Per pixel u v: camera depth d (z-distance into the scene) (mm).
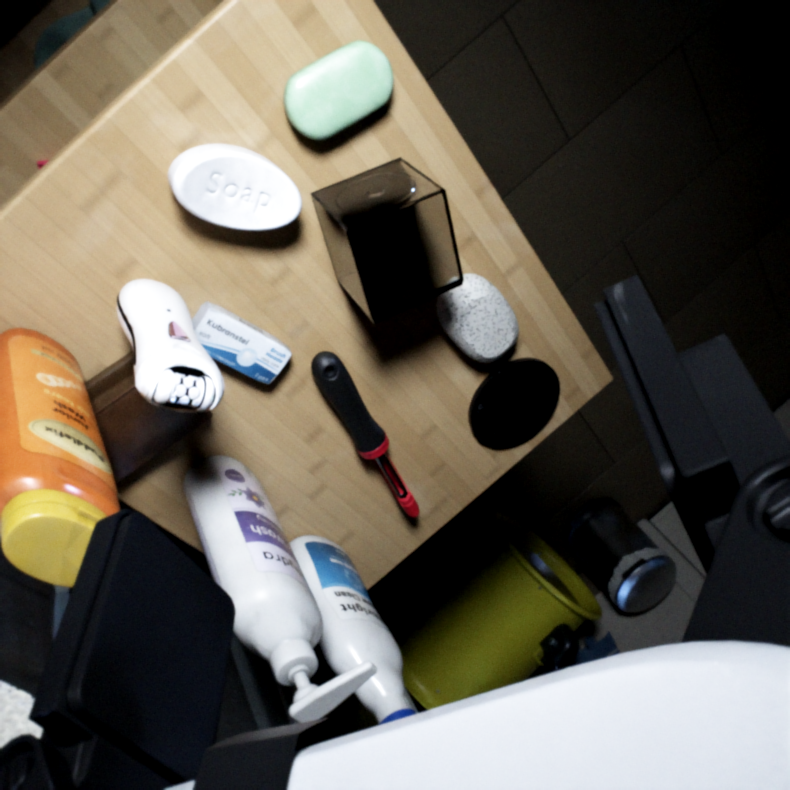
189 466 699
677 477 86
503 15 1442
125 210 564
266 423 708
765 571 73
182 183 536
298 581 607
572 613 1826
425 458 806
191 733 127
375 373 726
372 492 801
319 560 763
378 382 733
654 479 2357
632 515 2408
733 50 1678
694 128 1746
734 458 91
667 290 1972
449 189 658
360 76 561
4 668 1096
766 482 81
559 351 802
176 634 134
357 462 773
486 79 1495
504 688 65
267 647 574
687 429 87
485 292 694
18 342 552
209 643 141
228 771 68
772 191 1941
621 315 106
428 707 1832
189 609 140
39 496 424
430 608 1924
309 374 699
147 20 791
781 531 76
